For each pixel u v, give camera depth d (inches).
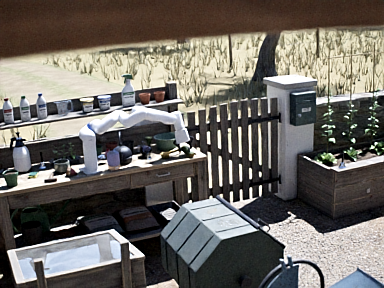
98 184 158.20
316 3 25.41
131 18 22.07
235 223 111.19
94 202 187.70
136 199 194.72
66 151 174.21
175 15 22.80
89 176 155.50
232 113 201.94
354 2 26.28
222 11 23.60
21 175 158.86
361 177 198.84
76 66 611.33
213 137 201.35
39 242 158.54
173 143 169.27
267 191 217.48
